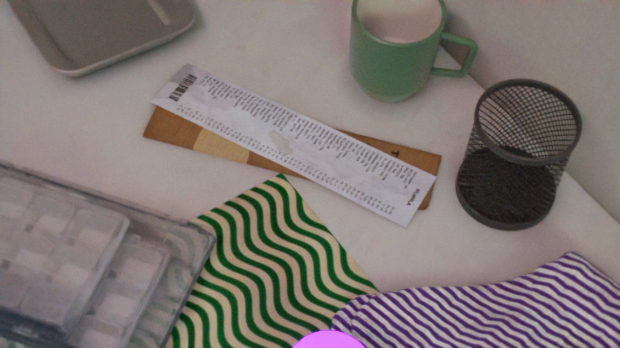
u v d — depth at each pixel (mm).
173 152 978
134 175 962
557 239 946
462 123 1012
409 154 984
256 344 874
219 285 903
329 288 906
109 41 1043
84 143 979
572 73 942
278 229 936
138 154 975
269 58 1046
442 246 936
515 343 855
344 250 928
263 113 1002
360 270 917
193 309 889
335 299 901
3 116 991
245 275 909
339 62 1047
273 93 1022
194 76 1026
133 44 1007
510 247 939
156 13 1067
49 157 968
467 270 924
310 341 727
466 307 888
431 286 913
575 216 960
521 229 947
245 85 1025
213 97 1010
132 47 1005
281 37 1061
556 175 957
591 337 857
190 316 886
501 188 970
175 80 1020
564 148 934
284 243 929
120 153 974
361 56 972
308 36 1064
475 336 866
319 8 1085
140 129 990
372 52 957
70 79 1019
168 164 970
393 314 880
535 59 976
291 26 1070
